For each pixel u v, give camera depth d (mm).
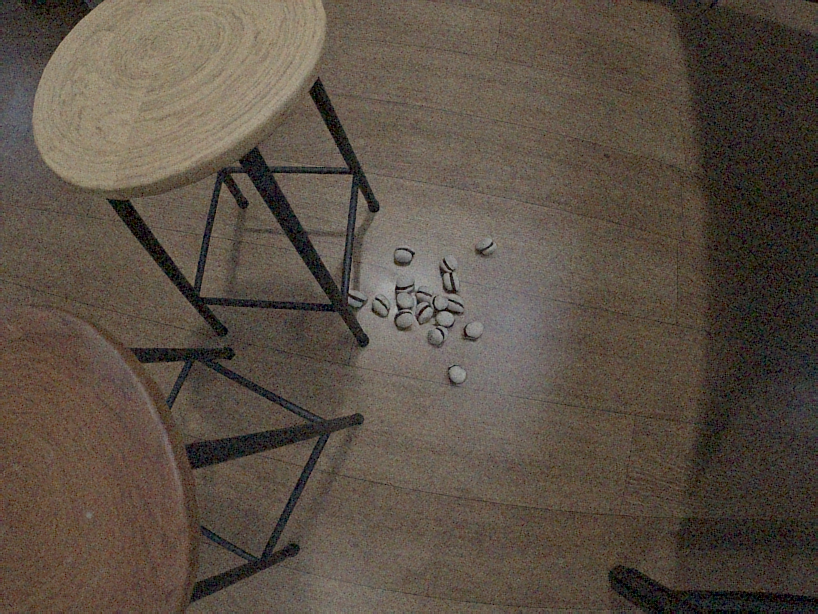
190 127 311
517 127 1055
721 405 885
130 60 333
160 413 262
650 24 1187
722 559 792
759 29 1219
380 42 1125
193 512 254
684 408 885
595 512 831
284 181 1009
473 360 911
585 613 773
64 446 249
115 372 264
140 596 226
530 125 1057
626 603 775
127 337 913
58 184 1015
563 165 1029
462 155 1031
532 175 1020
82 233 977
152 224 982
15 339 267
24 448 247
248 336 918
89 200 1001
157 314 927
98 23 349
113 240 972
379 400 889
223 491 836
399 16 1155
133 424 255
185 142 307
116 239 972
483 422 879
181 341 913
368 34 1133
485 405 888
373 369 904
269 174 396
